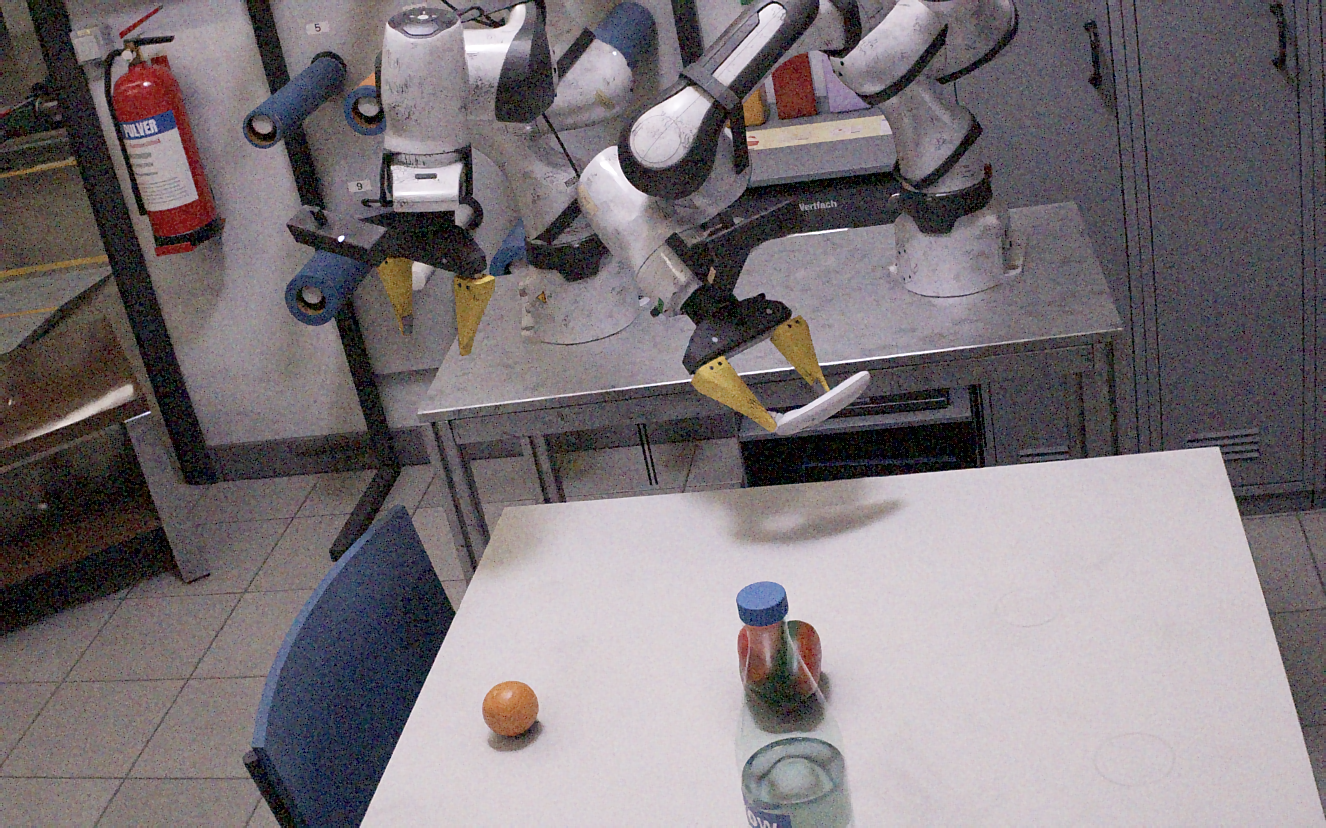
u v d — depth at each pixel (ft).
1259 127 7.979
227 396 11.777
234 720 9.174
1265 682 4.153
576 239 6.807
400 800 4.420
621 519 5.637
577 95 6.502
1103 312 6.274
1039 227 7.198
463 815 4.313
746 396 5.086
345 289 9.873
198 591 10.656
